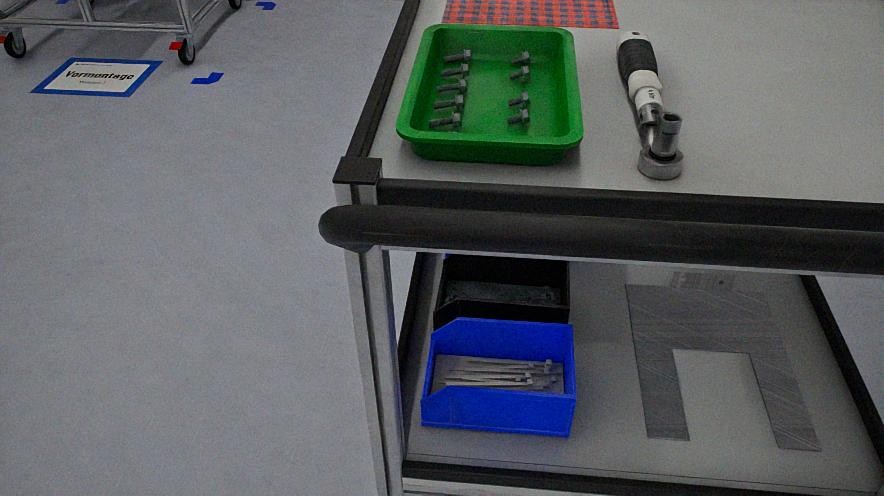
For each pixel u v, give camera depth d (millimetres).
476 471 699
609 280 941
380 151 533
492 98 592
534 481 693
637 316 886
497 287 907
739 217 454
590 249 379
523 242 381
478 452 736
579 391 797
